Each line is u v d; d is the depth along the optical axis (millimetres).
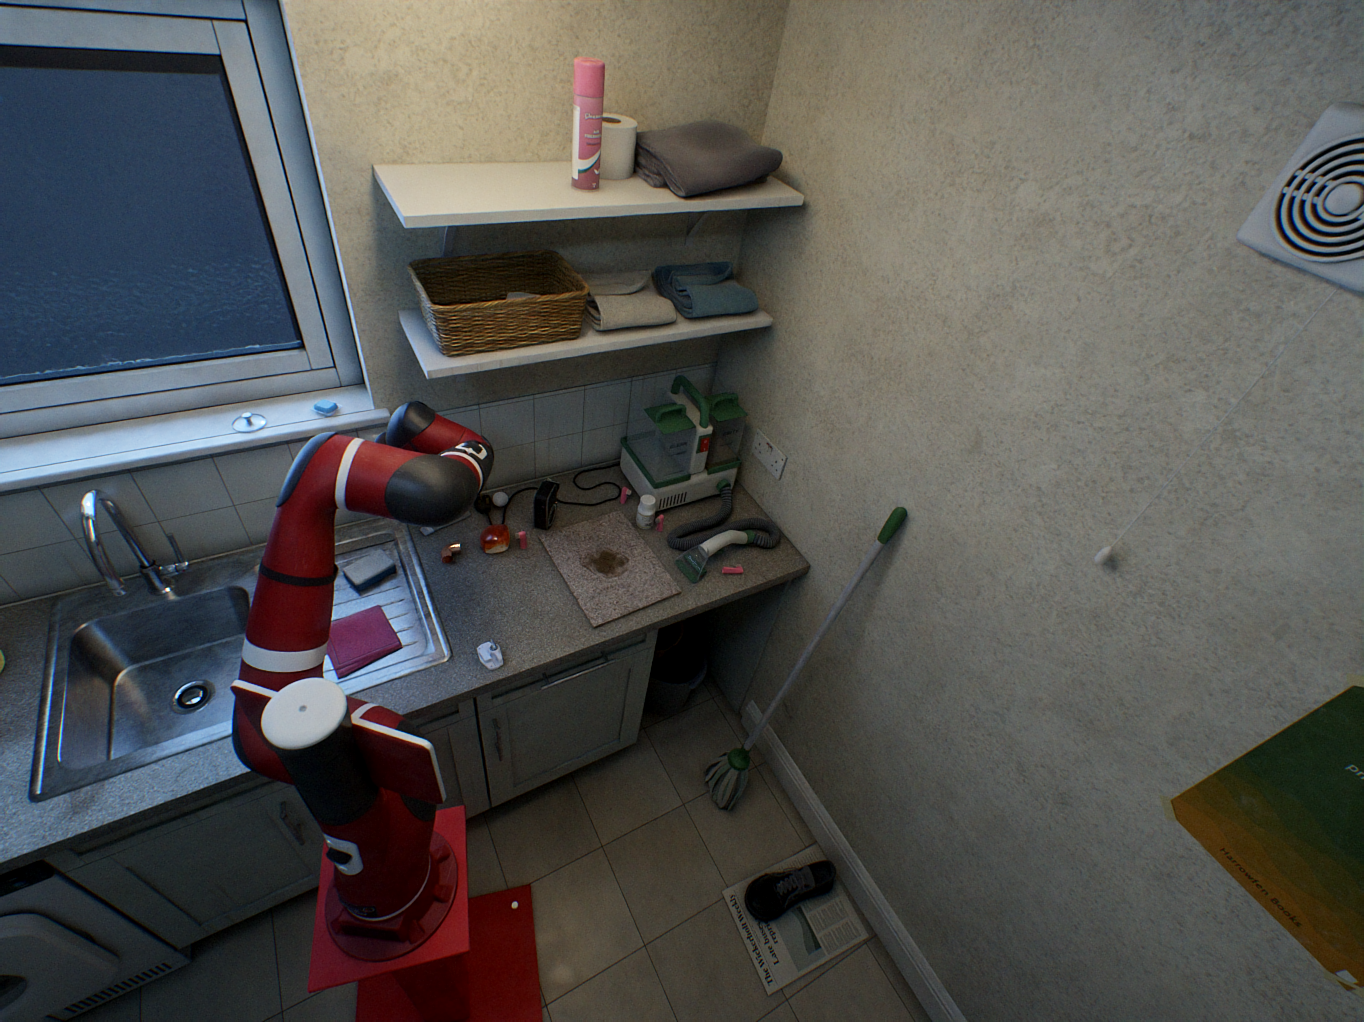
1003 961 1578
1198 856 1102
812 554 1845
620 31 1295
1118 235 976
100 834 1171
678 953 1906
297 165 1278
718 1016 1810
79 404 1367
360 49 1119
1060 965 1425
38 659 1360
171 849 1363
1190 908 1137
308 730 683
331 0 1061
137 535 1486
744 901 2025
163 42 1081
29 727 1260
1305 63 762
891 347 1409
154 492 1440
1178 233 911
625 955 1885
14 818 1147
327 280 1441
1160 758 1117
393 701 1397
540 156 1377
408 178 1208
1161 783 1127
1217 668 1005
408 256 1380
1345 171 724
